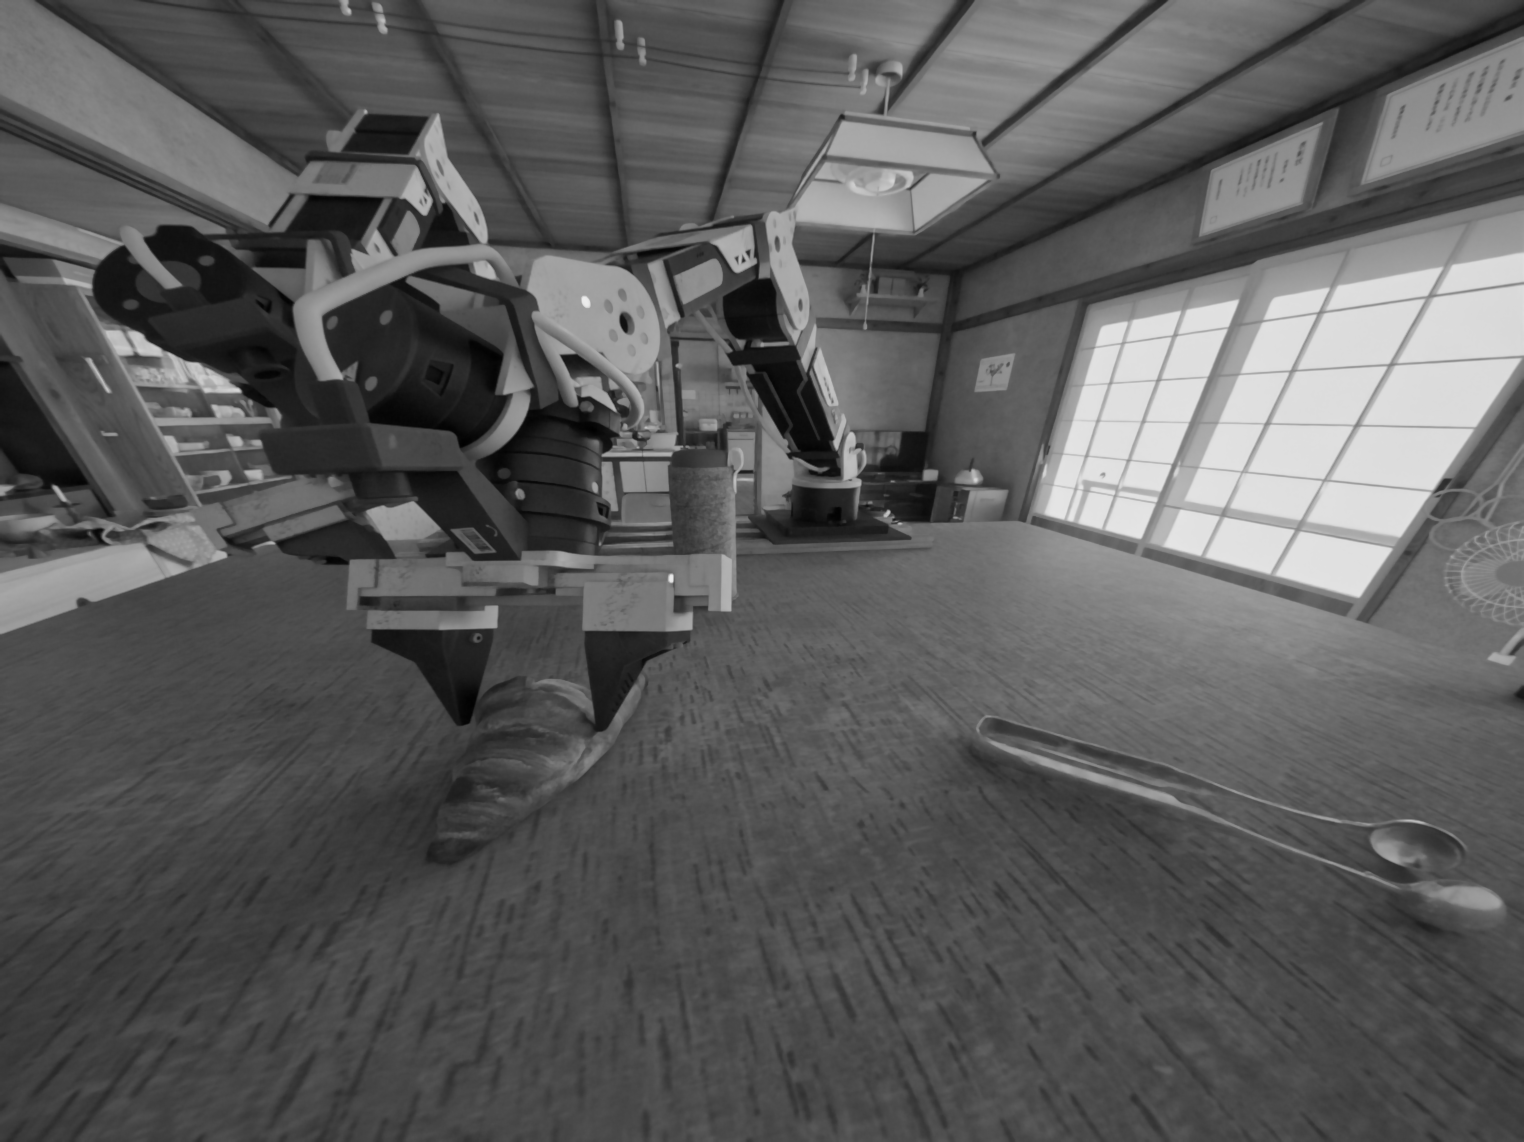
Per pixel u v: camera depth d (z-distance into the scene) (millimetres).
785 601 496
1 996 157
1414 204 1504
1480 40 1344
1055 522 3123
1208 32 1381
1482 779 258
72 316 2344
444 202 410
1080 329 2787
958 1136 128
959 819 229
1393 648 408
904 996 159
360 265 284
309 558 292
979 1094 136
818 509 684
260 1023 151
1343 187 1663
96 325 2375
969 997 159
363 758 267
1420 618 1599
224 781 249
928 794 244
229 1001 157
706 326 422
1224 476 2146
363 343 170
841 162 1448
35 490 1088
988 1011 155
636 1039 148
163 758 266
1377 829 209
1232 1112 133
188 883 196
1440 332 1512
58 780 250
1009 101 1711
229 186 1868
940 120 1830
